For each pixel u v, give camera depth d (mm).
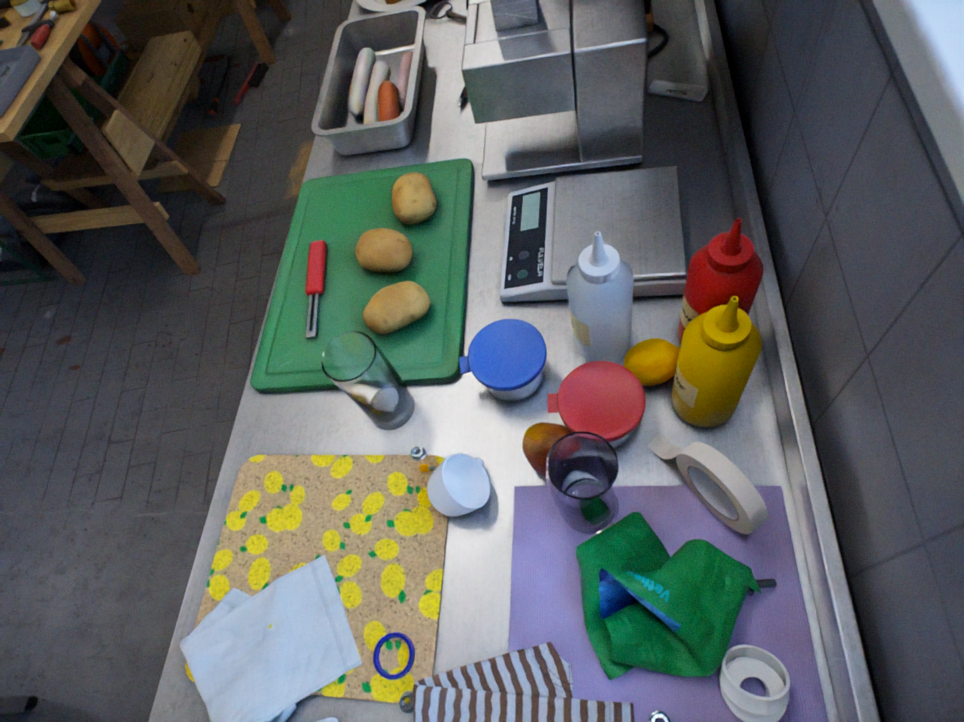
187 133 2735
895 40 376
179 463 1854
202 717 609
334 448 730
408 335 772
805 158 597
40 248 2239
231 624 641
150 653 1575
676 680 534
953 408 365
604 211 765
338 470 709
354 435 733
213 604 661
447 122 990
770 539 573
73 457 1956
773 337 629
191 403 1962
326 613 627
